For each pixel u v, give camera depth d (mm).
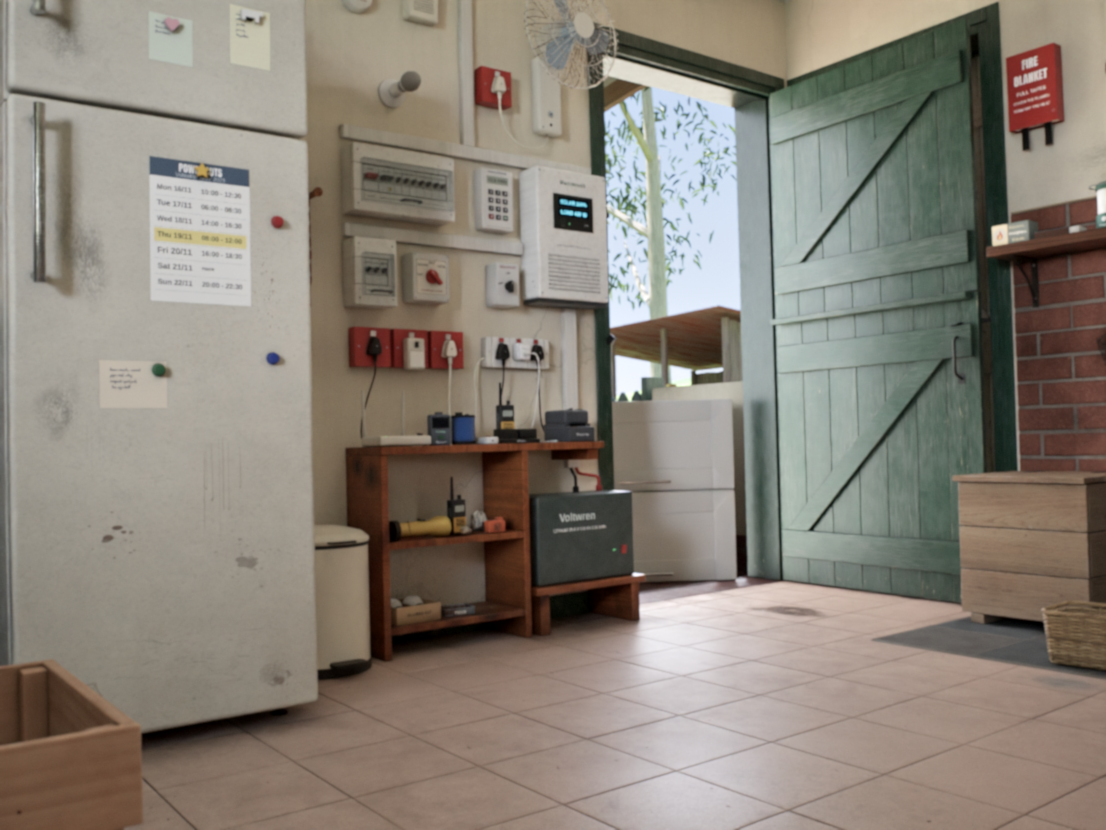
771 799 1668
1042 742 1924
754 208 4264
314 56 2974
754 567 4275
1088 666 2466
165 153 2056
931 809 1600
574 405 3482
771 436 4197
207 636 2075
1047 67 3313
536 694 2403
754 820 1578
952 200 3468
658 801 1674
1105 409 3224
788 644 2900
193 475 2069
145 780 1836
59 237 1930
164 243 2048
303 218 2233
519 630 3111
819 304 3956
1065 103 3321
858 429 3807
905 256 3605
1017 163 3458
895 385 3668
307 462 2220
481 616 2991
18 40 1895
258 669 2137
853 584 3828
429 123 3204
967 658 2656
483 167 3323
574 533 3223
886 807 1616
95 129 1975
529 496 3199
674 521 4217
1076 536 2860
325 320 2969
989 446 3735
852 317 3825
